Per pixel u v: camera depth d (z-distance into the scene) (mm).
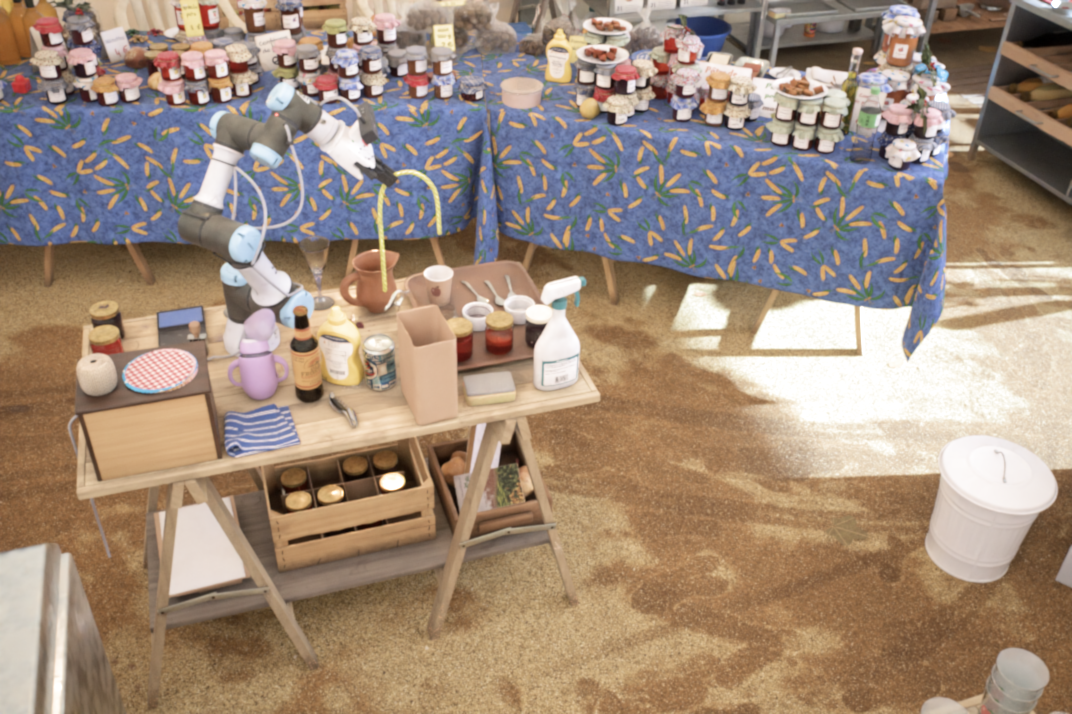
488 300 2600
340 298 2593
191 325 2324
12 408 3379
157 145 3587
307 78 3580
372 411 2235
